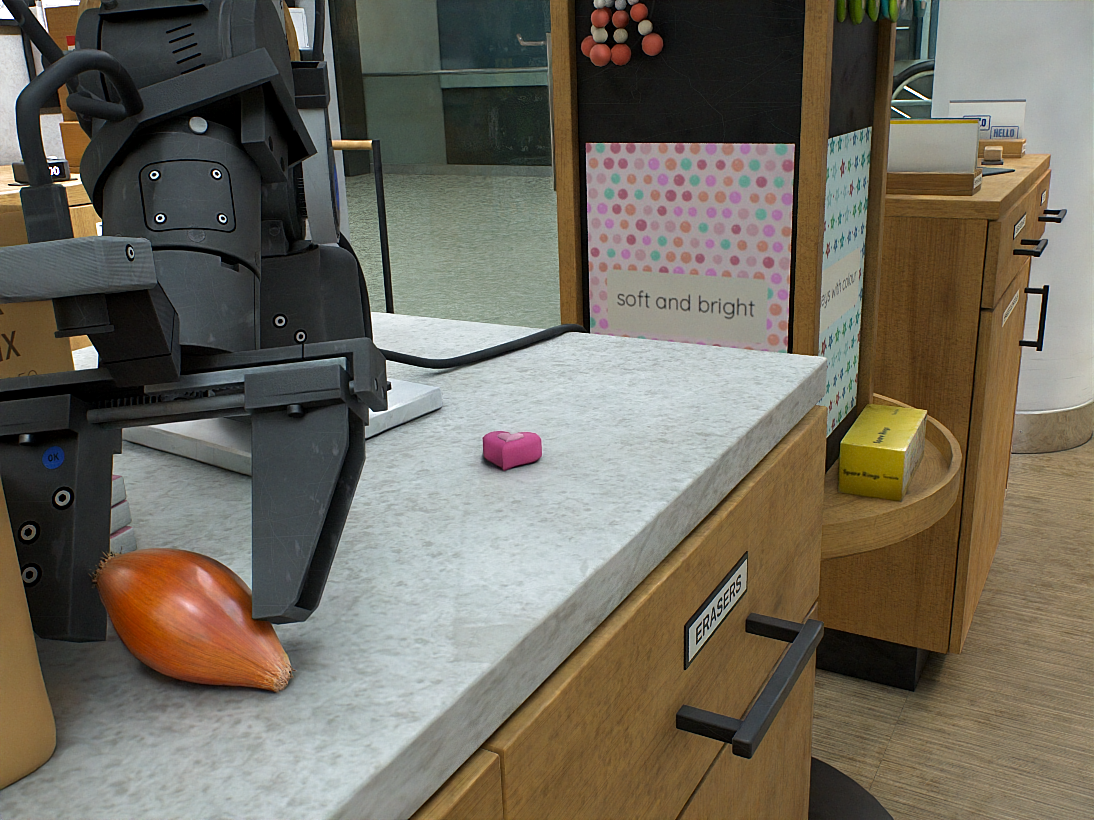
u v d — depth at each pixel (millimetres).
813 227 1030
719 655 579
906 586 1809
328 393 364
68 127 2104
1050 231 2740
